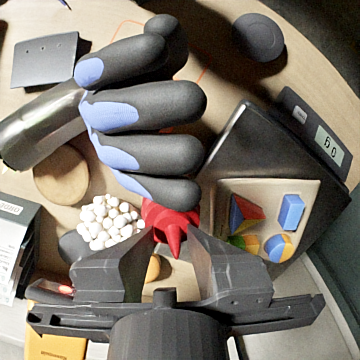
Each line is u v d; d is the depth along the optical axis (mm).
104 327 106
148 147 93
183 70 223
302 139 263
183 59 120
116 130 95
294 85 241
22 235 292
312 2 497
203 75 230
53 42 147
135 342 73
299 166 289
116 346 76
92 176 310
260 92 250
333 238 1275
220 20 173
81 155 266
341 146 290
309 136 264
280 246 345
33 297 148
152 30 72
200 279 137
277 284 969
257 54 192
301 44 191
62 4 115
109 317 106
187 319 81
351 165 343
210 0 149
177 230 171
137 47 60
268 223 342
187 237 172
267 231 354
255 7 155
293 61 213
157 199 117
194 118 81
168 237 169
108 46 64
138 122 83
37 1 92
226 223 337
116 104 80
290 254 361
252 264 102
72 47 162
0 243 267
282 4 555
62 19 134
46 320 100
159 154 92
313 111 251
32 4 92
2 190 287
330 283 1139
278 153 272
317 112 270
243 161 277
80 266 99
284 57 210
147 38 58
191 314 83
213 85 241
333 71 216
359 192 1138
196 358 69
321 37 676
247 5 153
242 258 103
